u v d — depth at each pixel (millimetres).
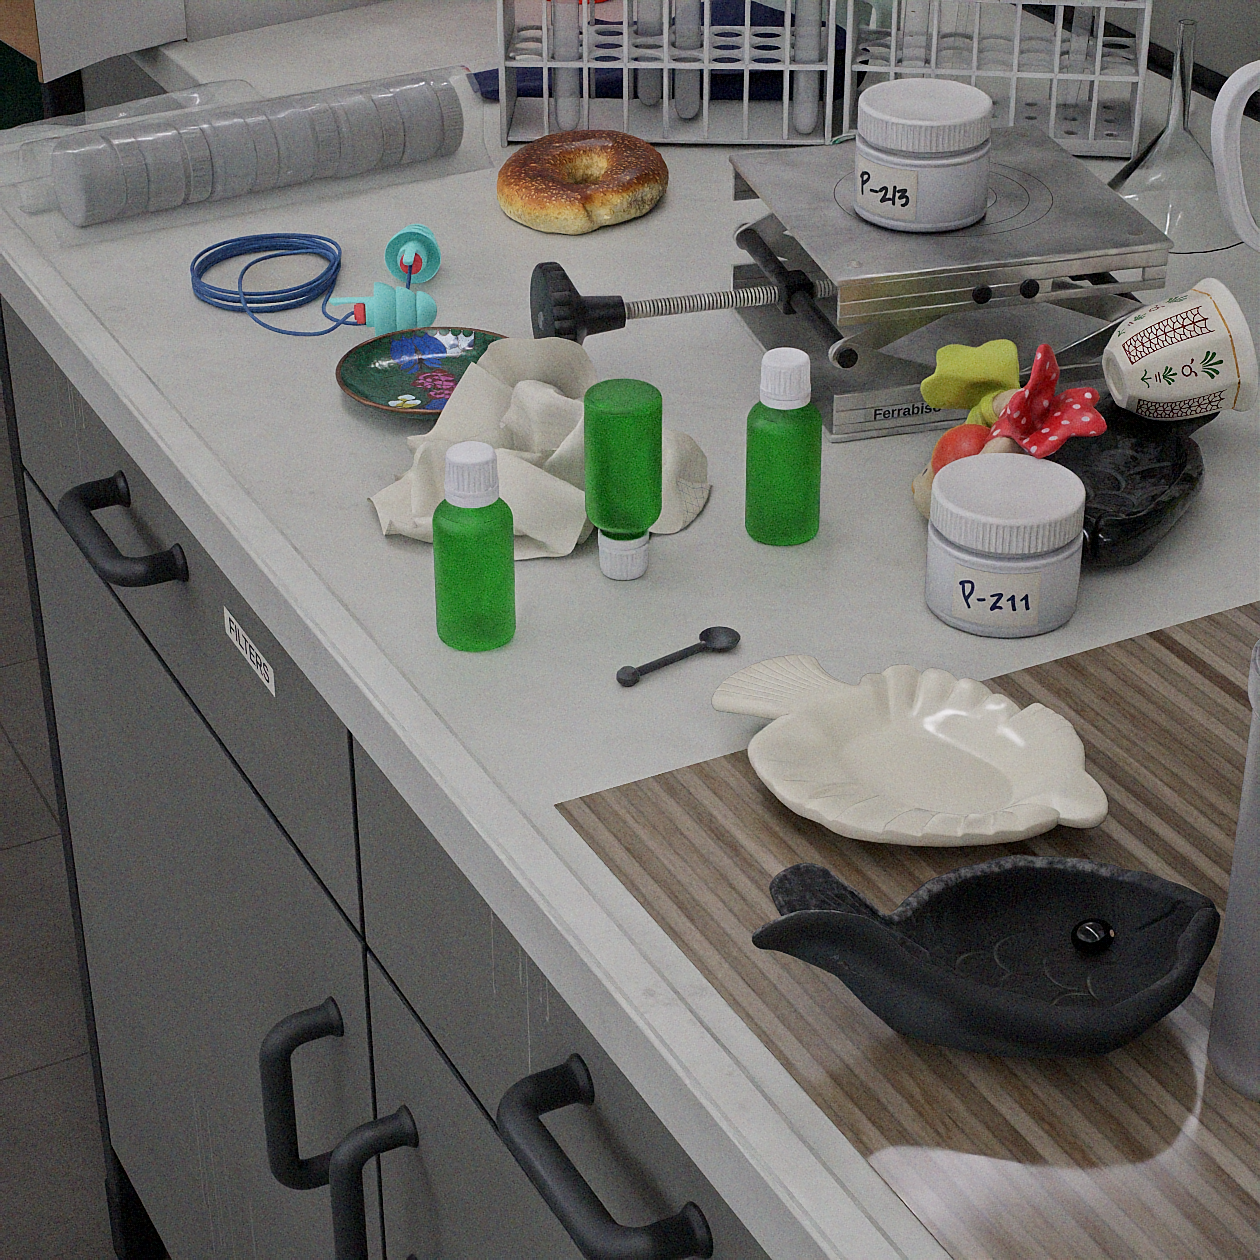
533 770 1049
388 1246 1382
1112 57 1783
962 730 1048
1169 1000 871
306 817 1330
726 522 1225
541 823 1018
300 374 1363
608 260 1489
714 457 1281
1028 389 1155
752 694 1056
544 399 1225
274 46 1811
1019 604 1123
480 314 1427
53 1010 2361
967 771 1030
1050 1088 883
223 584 1365
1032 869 939
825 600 1163
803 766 1019
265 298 1423
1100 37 1577
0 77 3576
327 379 1358
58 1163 2191
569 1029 1064
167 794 1583
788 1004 921
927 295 1268
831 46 1600
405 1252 1356
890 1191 843
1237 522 1222
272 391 1346
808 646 1130
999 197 1338
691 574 1183
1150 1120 869
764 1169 852
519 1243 1186
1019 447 1174
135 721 1613
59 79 2224
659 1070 907
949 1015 873
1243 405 1255
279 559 1190
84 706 1732
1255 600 1161
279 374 1363
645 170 1539
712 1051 897
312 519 1229
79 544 1446
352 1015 1340
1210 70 1721
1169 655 1119
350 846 1274
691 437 1251
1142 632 1138
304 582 1172
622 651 1127
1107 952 926
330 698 1143
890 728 1054
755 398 1337
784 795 1000
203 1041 1653
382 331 1383
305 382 1355
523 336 1402
